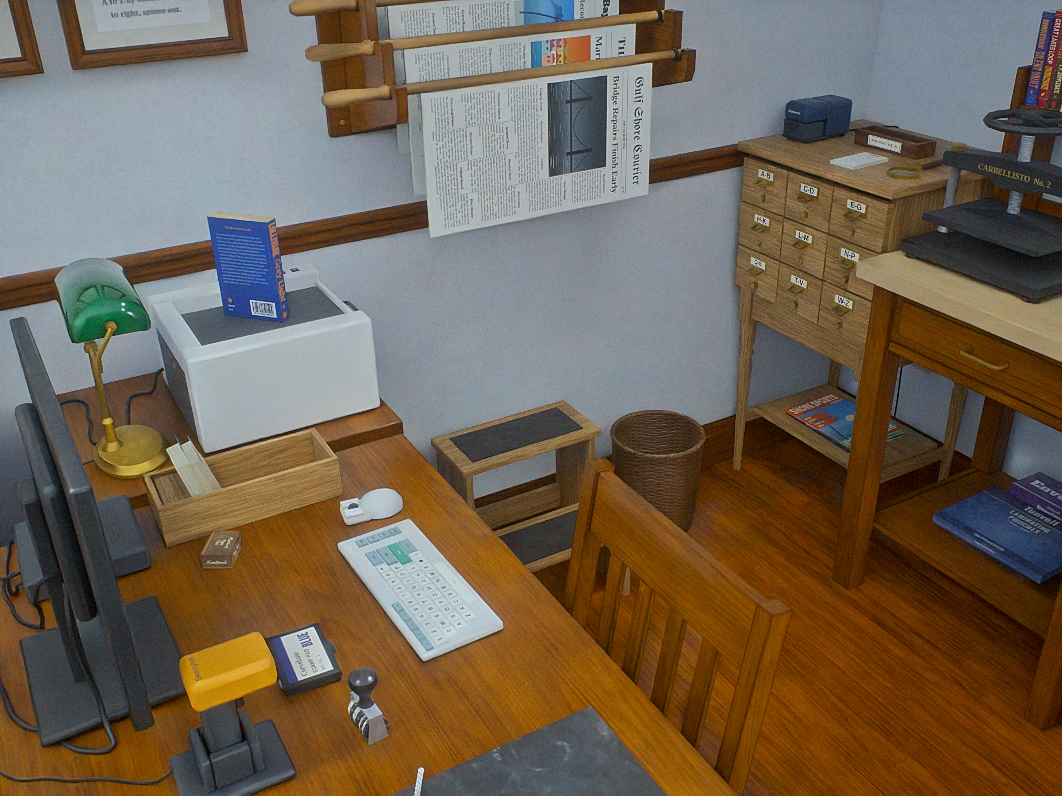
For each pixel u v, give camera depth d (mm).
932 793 2122
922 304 2251
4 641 1465
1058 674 2182
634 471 2811
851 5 2816
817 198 2576
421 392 2630
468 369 2674
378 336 2502
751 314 2973
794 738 2262
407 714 1323
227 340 1882
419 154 2157
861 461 2532
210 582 1574
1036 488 2627
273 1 2071
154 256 2136
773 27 2715
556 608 1501
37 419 1300
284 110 2170
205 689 1136
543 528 2622
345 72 2183
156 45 1967
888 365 2403
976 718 2301
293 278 2172
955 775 2162
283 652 1407
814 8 2757
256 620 1493
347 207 2328
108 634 1092
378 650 1431
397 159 2341
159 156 2083
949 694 2368
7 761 1269
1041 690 2233
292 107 2176
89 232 2076
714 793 1201
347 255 2375
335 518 1719
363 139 2282
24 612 1521
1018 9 2512
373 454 1900
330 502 1762
